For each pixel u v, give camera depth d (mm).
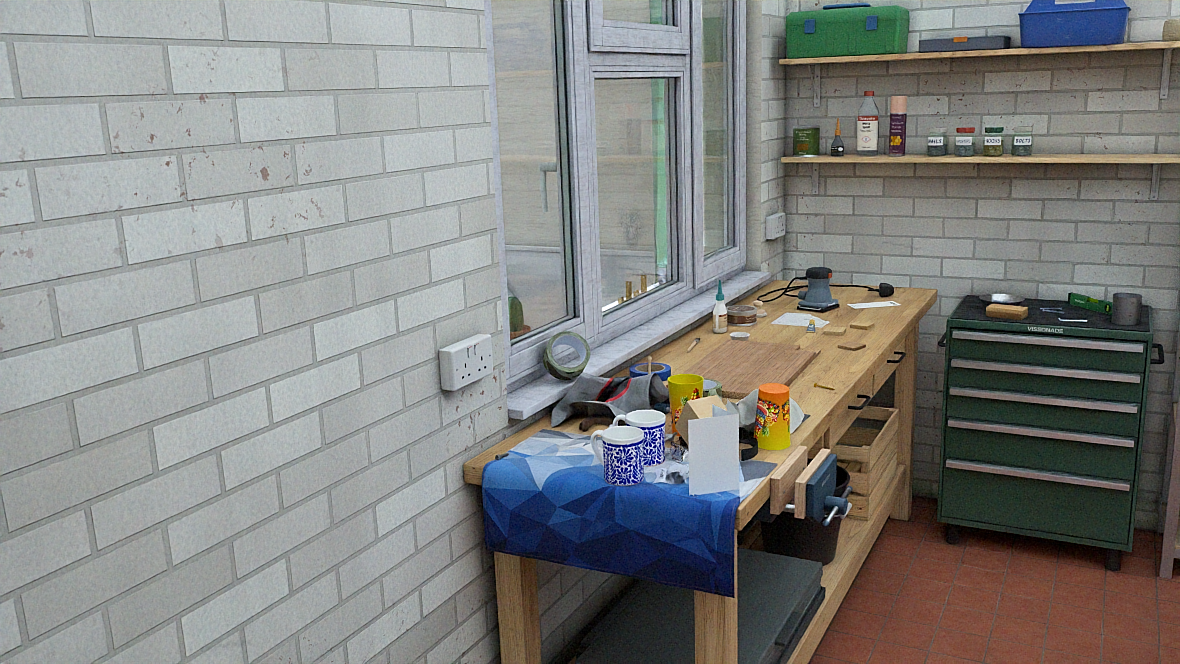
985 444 3479
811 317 3333
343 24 1717
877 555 3577
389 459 1922
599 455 2037
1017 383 3384
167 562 1479
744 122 3684
